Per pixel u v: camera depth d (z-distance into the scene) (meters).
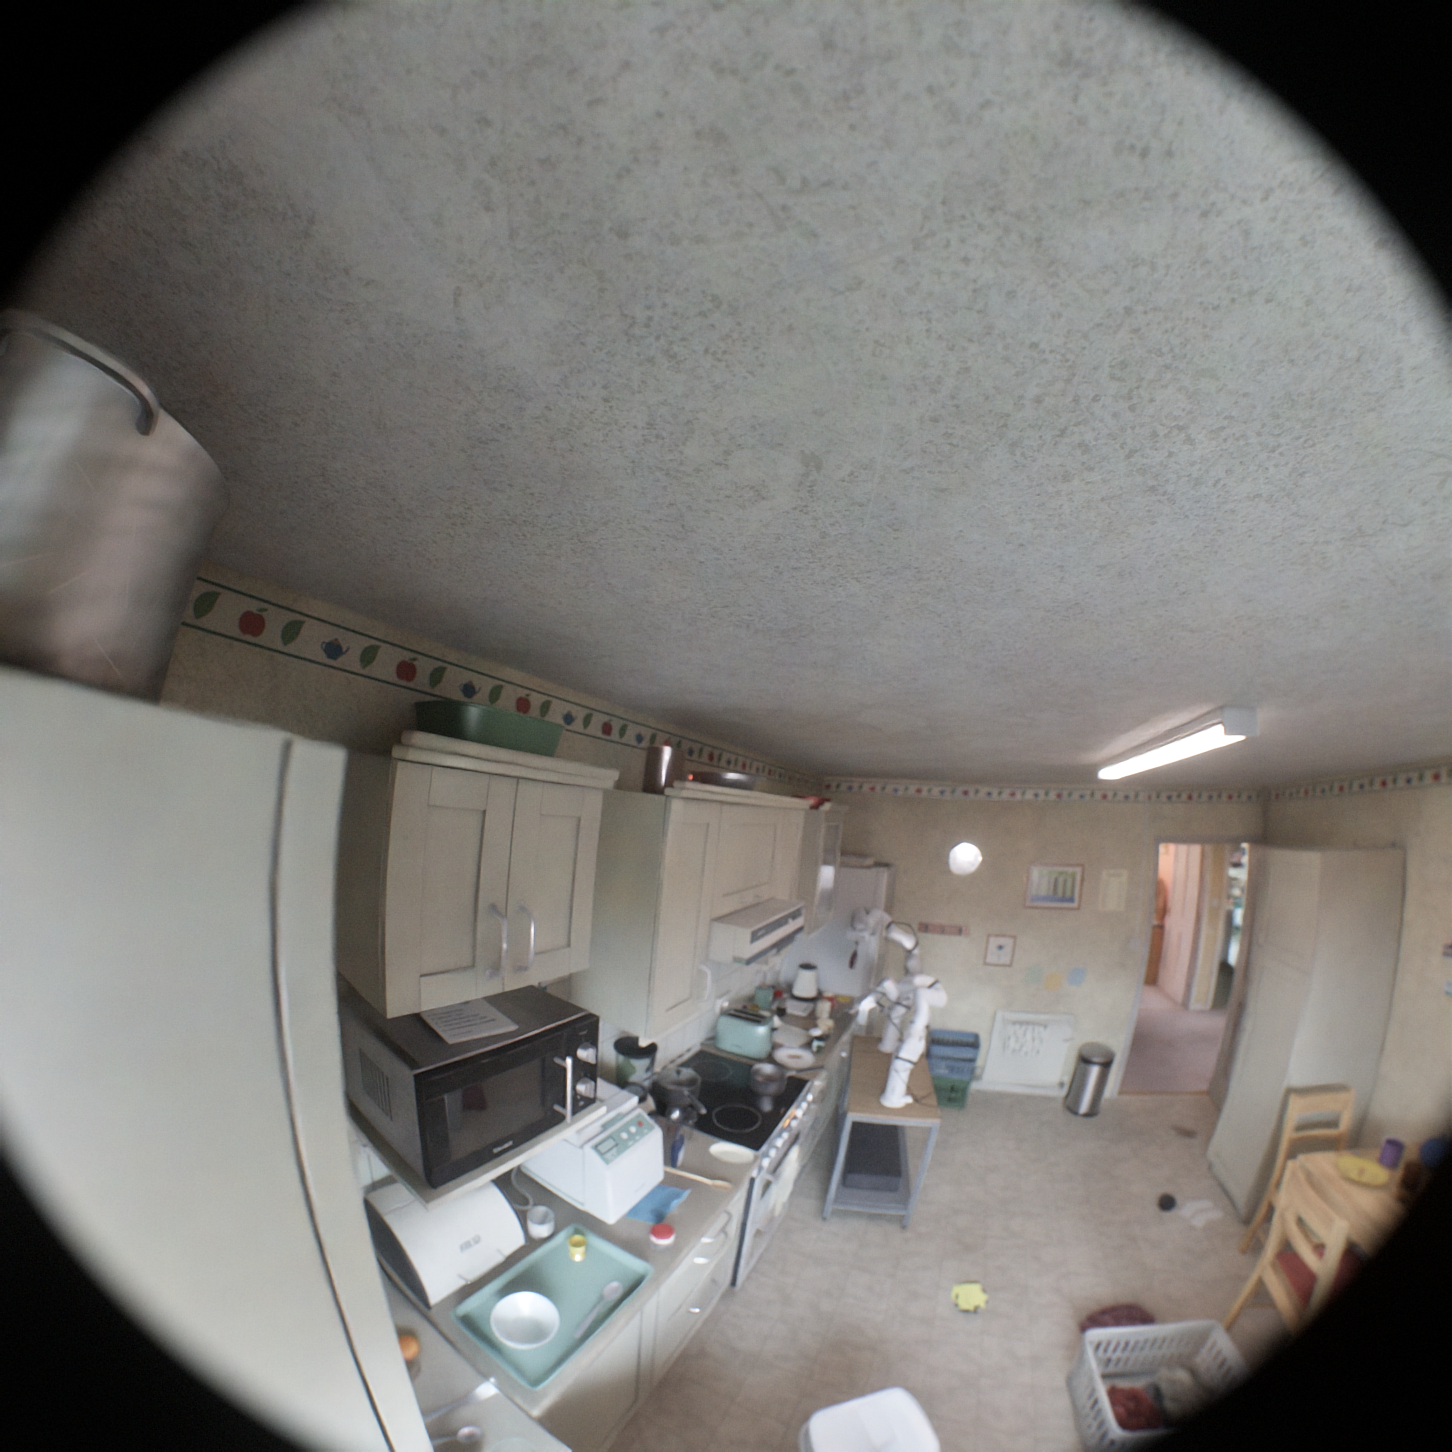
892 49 0.073
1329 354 0.110
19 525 0.070
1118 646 0.624
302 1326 0.052
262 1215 0.060
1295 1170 0.577
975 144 0.104
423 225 0.151
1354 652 0.396
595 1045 0.912
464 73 0.079
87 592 0.108
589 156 0.129
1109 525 0.358
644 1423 0.569
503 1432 0.262
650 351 0.265
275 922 0.093
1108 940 2.626
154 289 0.121
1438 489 0.126
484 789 0.780
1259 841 2.175
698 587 0.652
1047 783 3.073
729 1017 2.052
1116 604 0.500
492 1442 0.239
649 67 0.088
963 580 0.533
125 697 0.059
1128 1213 1.218
